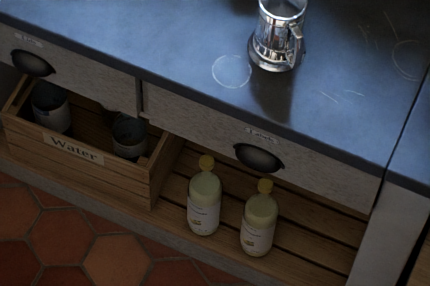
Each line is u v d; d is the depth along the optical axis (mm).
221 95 1845
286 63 1863
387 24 1930
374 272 2182
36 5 1935
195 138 2020
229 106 1842
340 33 1917
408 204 1901
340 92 1854
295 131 1814
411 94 1856
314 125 1819
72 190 2617
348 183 1903
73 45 1909
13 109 2445
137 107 2031
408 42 1912
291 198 2568
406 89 1860
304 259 2506
